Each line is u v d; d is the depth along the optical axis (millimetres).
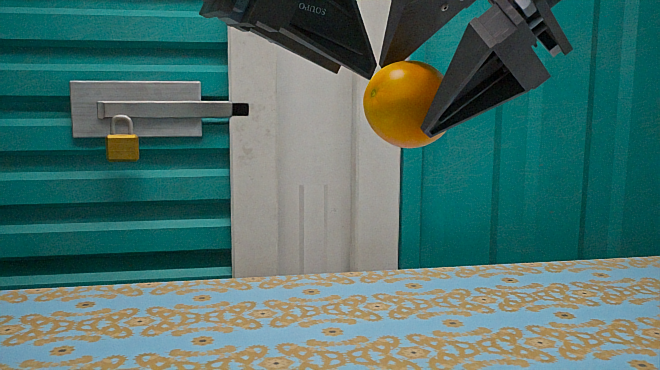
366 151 997
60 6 914
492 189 1064
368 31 969
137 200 961
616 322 725
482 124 1043
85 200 948
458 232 1064
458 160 1045
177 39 936
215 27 943
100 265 980
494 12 387
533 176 1078
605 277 892
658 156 1110
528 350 648
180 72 944
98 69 926
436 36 1019
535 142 1069
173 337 676
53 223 958
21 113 927
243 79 946
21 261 958
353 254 1034
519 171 1080
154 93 934
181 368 603
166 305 772
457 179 1050
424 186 1054
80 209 962
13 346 651
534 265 949
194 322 718
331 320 726
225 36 948
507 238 1095
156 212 983
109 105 918
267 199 980
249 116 956
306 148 1021
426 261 1075
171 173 971
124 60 941
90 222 967
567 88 1060
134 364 611
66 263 970
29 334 681
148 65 947
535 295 815
